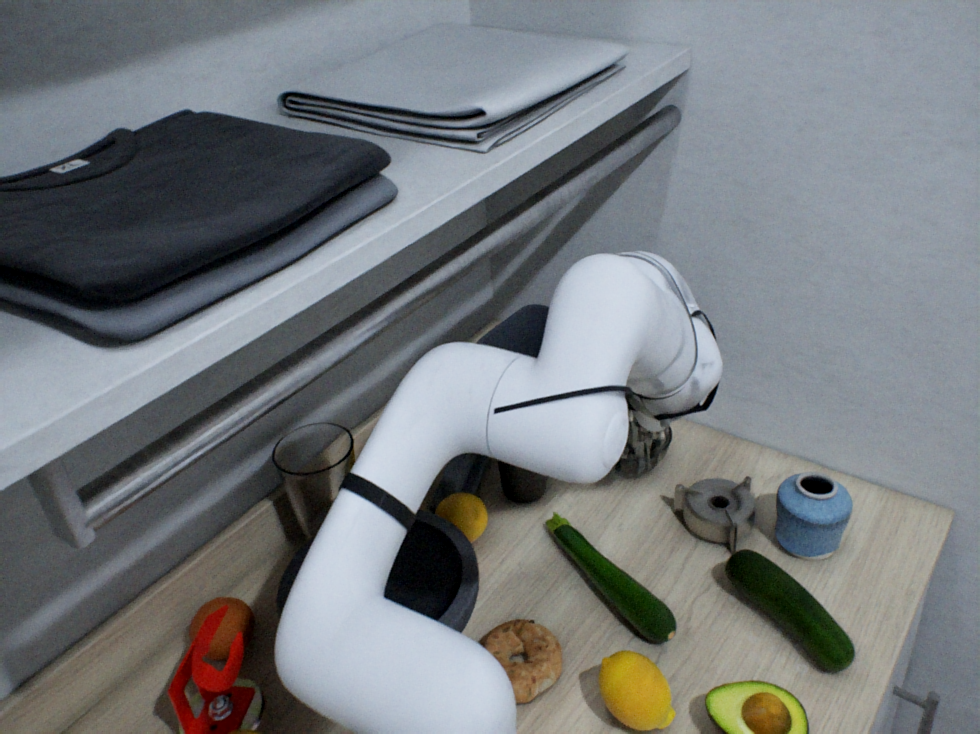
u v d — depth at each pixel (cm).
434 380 63.1
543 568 99.0
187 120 73.8
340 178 60.4
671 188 103.8
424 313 117.9
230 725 83.2
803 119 91.0
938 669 116.0
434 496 107.8
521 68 85.1
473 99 77.4
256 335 54.4
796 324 102.9
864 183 90.6
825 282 98.3
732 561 92.5
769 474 109.5
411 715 52.3
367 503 60.6
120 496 50.7
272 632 94.5
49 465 46.6
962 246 88.2
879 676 85.5
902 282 93.3
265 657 91.9
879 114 86.7
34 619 82.7
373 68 87.4
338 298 103.2
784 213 97.1
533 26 104.3
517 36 93.4
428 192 66.6
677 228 105.9
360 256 60.1
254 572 101.8
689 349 71.0
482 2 106.9
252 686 86.8
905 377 98.4
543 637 88.0
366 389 112.2
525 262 123.3
